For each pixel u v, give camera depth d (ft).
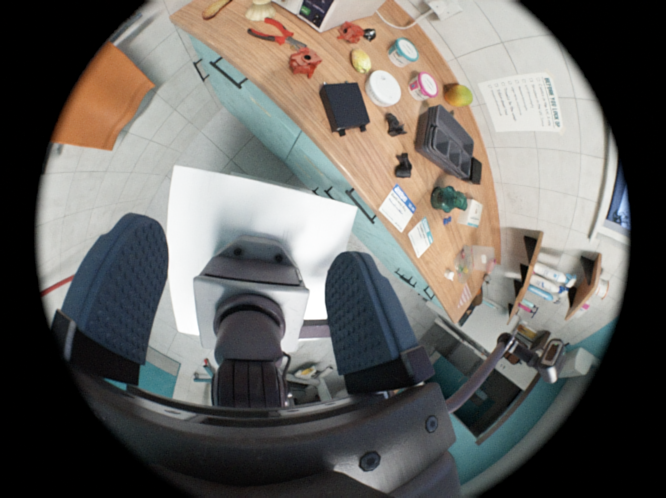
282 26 0.706
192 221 1.087
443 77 1.332
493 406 6.796
